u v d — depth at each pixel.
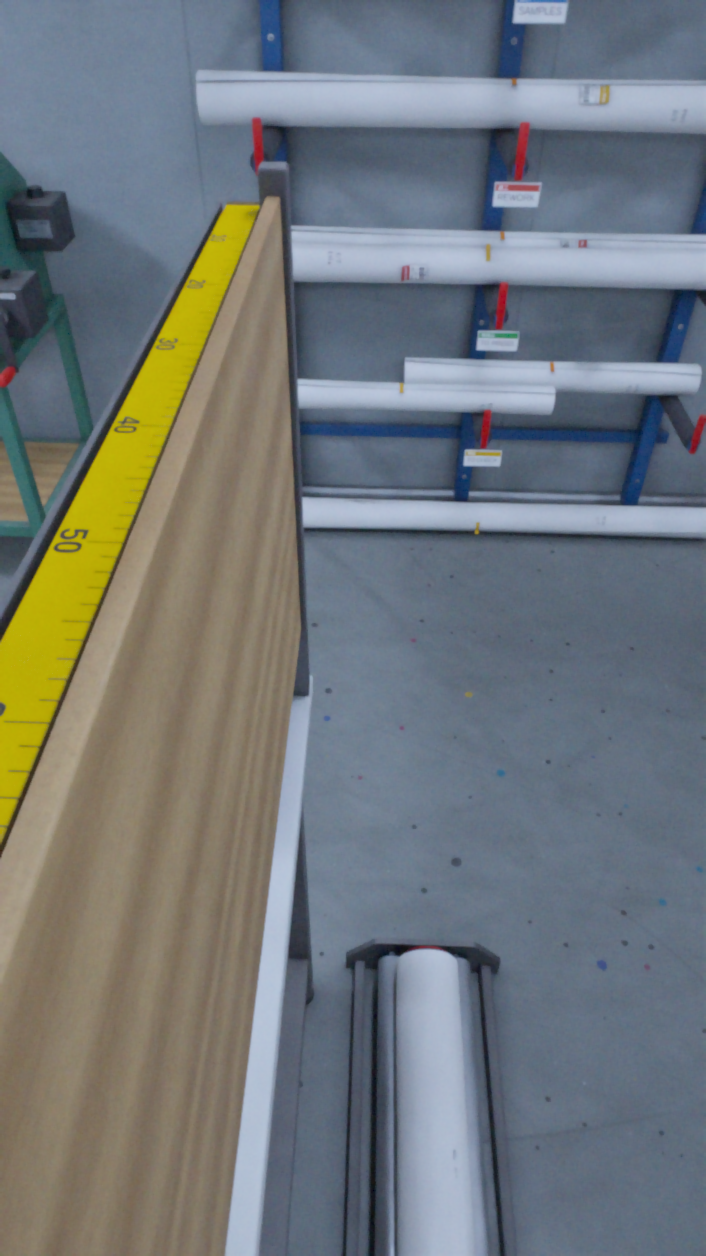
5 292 2.030
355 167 2.340
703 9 2.074
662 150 2.287
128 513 0.358
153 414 0.425
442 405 2.456
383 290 2.571
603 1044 1.616
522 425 2.868
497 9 2.087
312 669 2.382
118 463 0.389
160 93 2.234
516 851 1.938
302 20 2.115
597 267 2.226
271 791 0.728
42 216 2.217
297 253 2.234
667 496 3.041
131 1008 0.299
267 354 0.619
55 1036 0.225
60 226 2.256
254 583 0.585
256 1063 0.740
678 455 2.928
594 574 2.724
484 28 2.114
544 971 1.724
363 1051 1.602
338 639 2.477
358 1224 1.363
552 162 2.316
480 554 2.800
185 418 0.389
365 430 2.872
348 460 2.985
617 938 1.780
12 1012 0.197
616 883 1.878
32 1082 0.210
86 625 0.304
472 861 1.917
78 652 0.294
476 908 1.829
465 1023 1.545
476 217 2.419
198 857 0.414
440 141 2.290
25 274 2.093
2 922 0.200
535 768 2.121
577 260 2.223
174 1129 0.376
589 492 3.042
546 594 2.644
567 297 2.567
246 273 0.535
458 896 1.850
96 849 0.255
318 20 2.114
